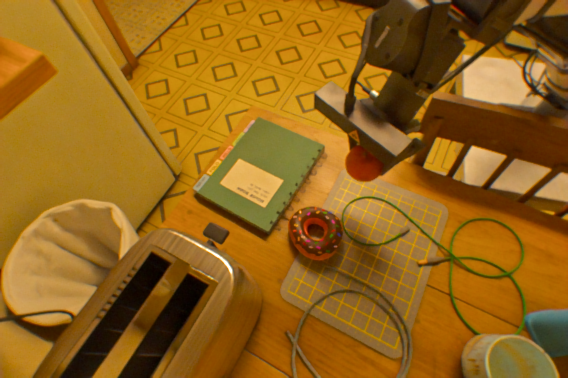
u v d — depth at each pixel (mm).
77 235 984
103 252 1080
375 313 504
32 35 751
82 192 1058
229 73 1897
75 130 947
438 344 480
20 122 804
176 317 385
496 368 448
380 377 464
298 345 491
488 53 1844
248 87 1830
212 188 615
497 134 533
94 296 356
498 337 399
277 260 558
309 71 1863
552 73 543
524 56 1814
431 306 506
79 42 866
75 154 978
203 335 329
